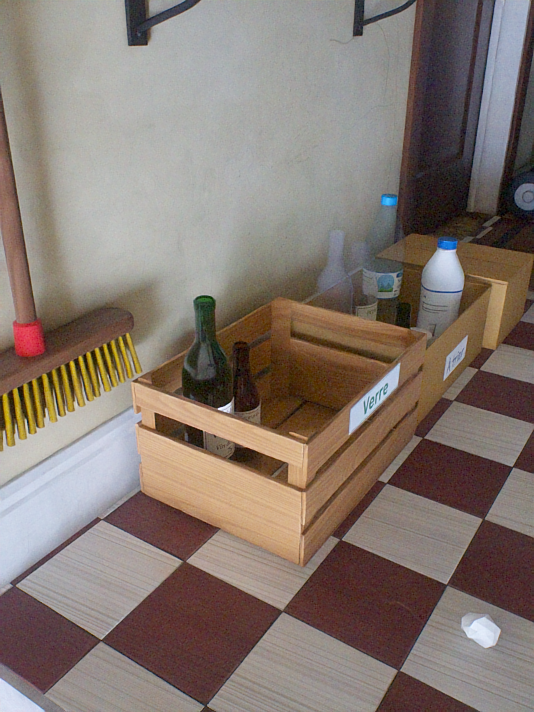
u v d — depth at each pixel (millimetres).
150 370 1021
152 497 1018
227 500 915
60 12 735
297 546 873
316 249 1370
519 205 2404
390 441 1061
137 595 848
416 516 987
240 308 1187
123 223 895
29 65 719
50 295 822
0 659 763
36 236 783
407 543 936
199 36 927
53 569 886
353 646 784
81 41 767
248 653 775
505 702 720
